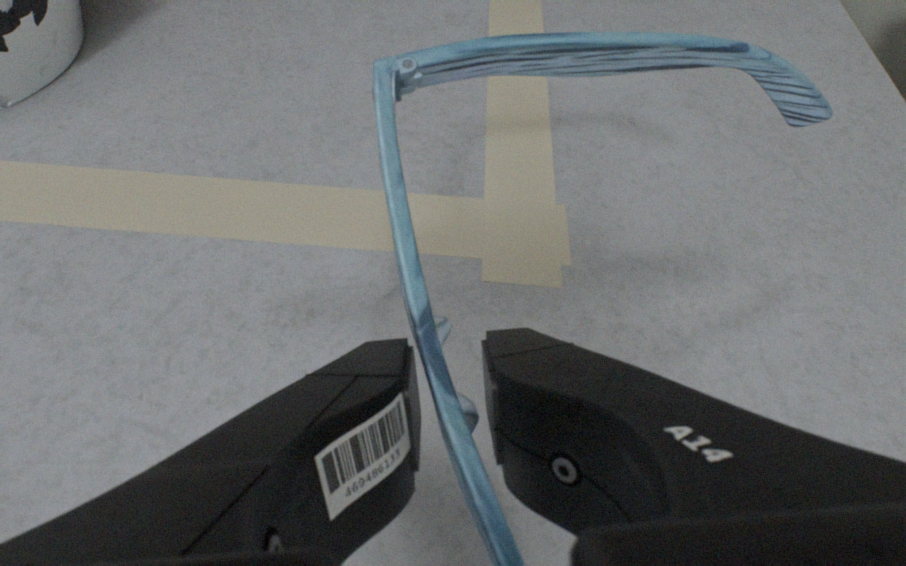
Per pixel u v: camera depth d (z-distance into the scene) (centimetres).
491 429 8.7
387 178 8.4
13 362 19.1
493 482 17.6
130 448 17.6
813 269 23.2
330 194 24.2
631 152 26.8
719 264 23.1
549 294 21.8
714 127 28.2
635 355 20.4
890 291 22.8
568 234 23.6
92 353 19.4
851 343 21.2
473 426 9.6
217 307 20.7
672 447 5.1
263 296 21.1
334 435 6.6
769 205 25.2
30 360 19.1
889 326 21.8
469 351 20.2
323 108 27.5
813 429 19.1
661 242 23.6
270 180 24.6
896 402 19.9
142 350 19.6
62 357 19.3
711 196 25.4
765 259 23.4
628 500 5.8
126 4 31.9
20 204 23.0
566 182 25.4
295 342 20.0
